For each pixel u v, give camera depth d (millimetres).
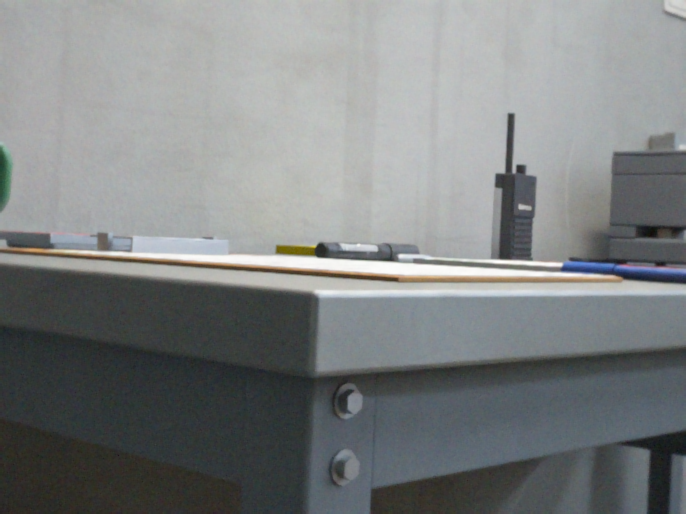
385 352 437
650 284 683
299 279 505
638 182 1646
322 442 457
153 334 474
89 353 561
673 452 1255
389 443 490
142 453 530
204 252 800
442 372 514
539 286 557
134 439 534
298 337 414
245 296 434
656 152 1627
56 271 525
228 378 489
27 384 600
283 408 462
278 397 464
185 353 459
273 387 466
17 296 548
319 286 442
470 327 475
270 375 468
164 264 625
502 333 491
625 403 633
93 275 505
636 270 737
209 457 496
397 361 442
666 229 1701
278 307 422
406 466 499
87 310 507
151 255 693
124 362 541
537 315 510
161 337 470
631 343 571
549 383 577
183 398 510
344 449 465
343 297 419
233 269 591
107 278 497
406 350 446
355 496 473
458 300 468
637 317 574
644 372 646
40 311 534
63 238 888
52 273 527
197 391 503
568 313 528
